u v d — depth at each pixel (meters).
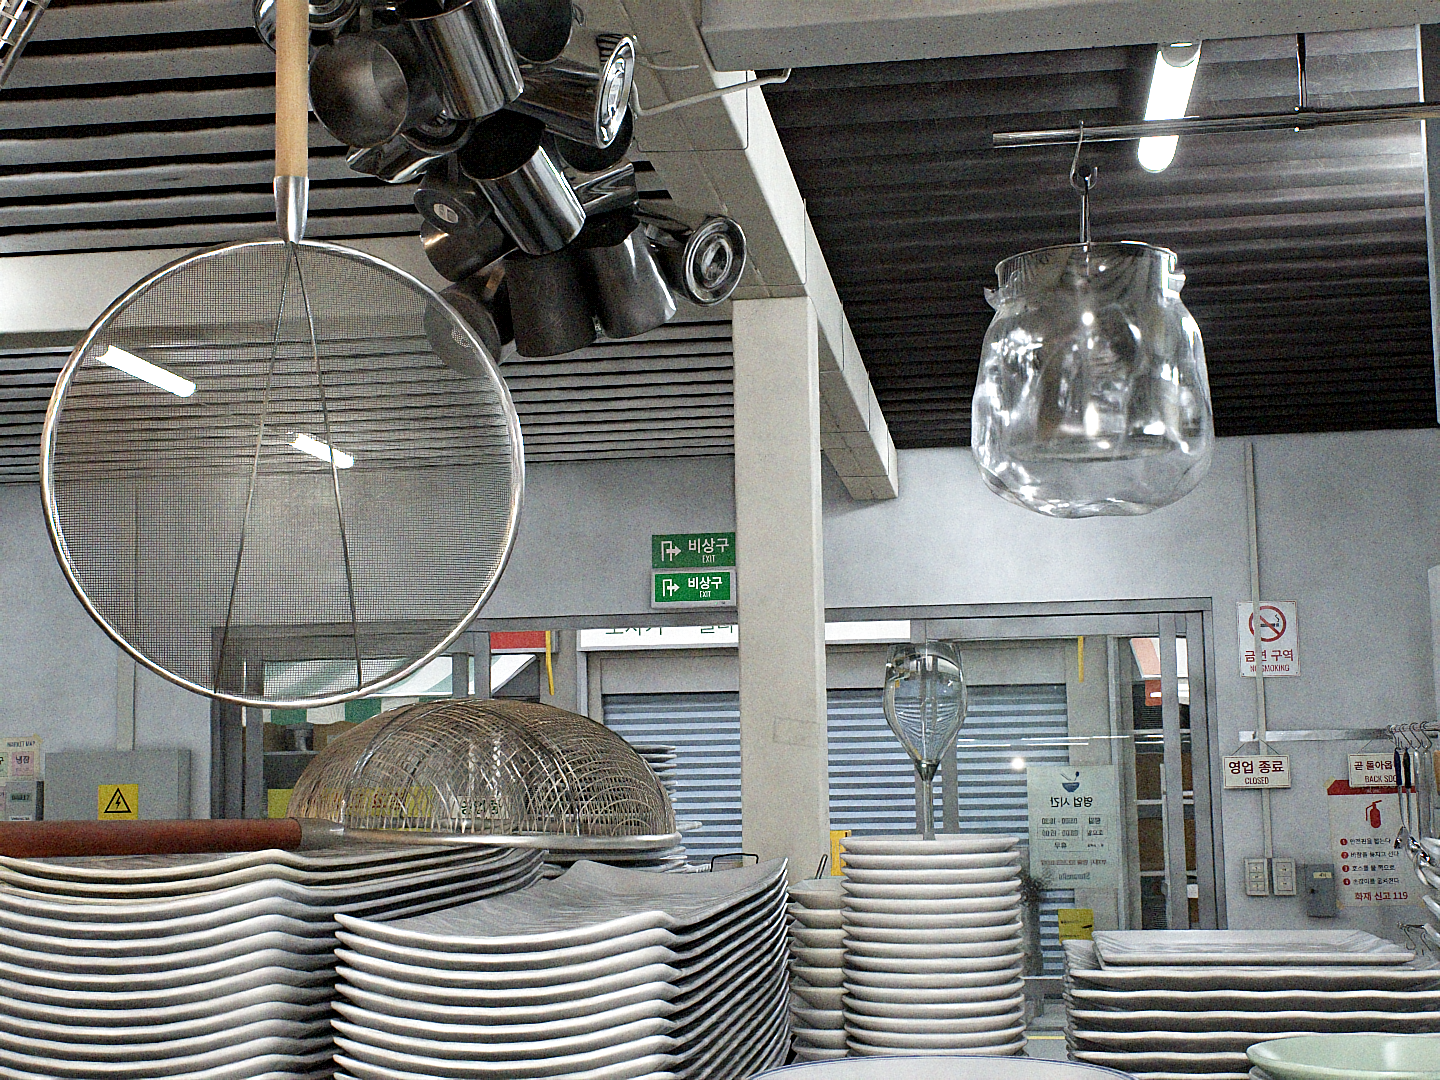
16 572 7.730
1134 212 4.219
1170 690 7.122
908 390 6.194
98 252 4.377
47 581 7.709
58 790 7.481
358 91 1.769
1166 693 7.123
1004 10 2.623
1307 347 5.659
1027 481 7.241
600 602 7.407
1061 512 7.213
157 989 1.073
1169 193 4.085
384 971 1.041
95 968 1.068
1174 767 7.092
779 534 4.104
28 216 4.102
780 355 4.144
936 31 2.689
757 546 4.107
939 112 3.552
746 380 4.148
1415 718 6.972
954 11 2.630
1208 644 7.113
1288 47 3.268
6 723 7.670
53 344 4.500
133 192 4.026
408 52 1.696
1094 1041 1.358
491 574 1.444
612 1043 1.026
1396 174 3.988
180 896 1.074
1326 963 1.360
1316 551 7.077
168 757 7.437
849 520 7.314
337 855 1.416
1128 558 7.163
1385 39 3.243
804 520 4.100
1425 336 5.515
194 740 7.562
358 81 1.771
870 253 4.510
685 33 2.673
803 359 4.136
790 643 4.077
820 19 2.653
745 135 3.160
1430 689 6.976
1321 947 1.482
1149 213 4.229
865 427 5.770
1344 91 3.488
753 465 4.127
